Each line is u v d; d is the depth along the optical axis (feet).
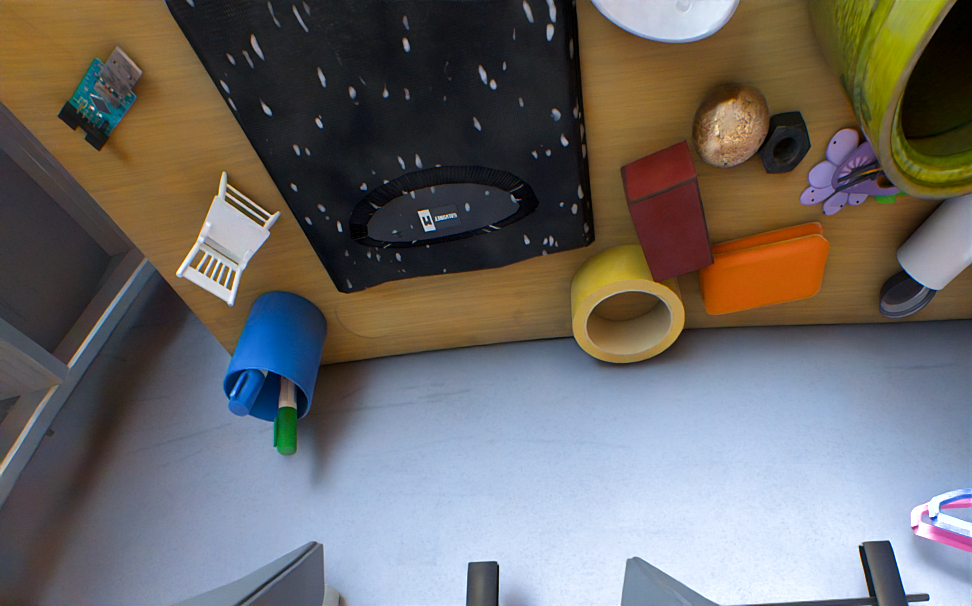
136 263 1.802
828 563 1.321
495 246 1.310
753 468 1.456
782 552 1.350
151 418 1.858
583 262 1.429
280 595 0.271
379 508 1.554
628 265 1.337
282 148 1.053
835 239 1.320
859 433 1.459
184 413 1.840
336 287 1.437
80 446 1.858
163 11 0.896
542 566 1.419
